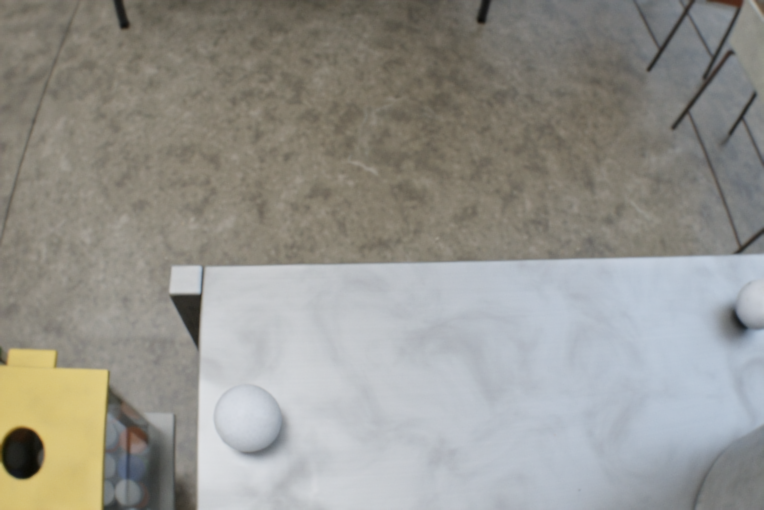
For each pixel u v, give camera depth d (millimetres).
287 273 446
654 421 412
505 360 427
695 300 463
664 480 391
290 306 434
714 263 482
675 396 422
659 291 464
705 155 1714
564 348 435
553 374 425
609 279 465
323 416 398
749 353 443
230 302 431
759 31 1389
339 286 444
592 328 444
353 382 411
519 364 427
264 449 384
